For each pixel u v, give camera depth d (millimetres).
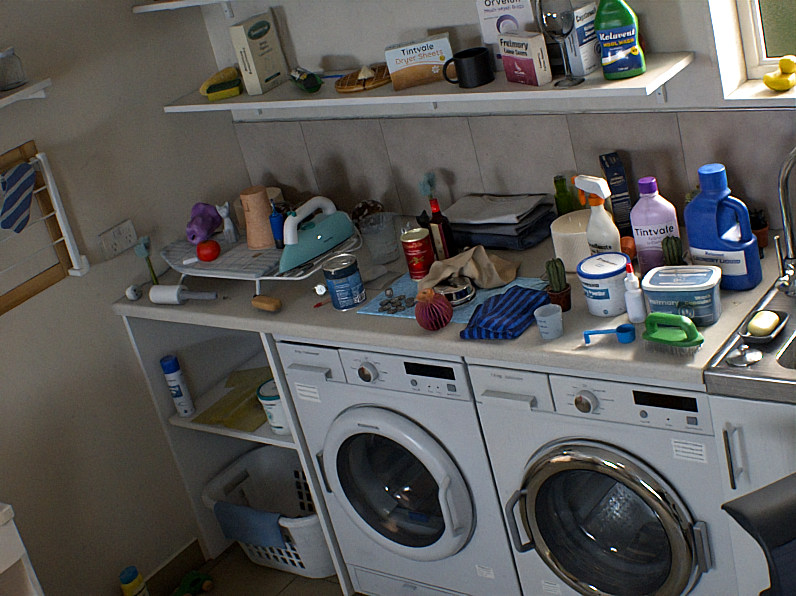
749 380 2378
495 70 3099
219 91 3548
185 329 3757
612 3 2716
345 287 3087
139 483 3679
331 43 3505
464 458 3016
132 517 3665
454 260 3003
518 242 3168
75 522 3506
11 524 2838
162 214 3687
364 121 3552
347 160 3661
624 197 2997
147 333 3645
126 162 3571
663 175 3050
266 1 3577
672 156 3010
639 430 2648
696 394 2511
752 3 2867
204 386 3830
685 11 2827
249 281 3452
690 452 2592
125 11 3532
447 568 3250
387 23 3354
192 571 3757
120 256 3576
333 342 3105
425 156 3476
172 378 3658
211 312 3314
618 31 2734
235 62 3765
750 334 2504
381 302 3083
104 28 3479
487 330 2777
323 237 3271
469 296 2944
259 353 3994
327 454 3250
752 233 2689
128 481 3646
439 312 2850
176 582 3800
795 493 2012
